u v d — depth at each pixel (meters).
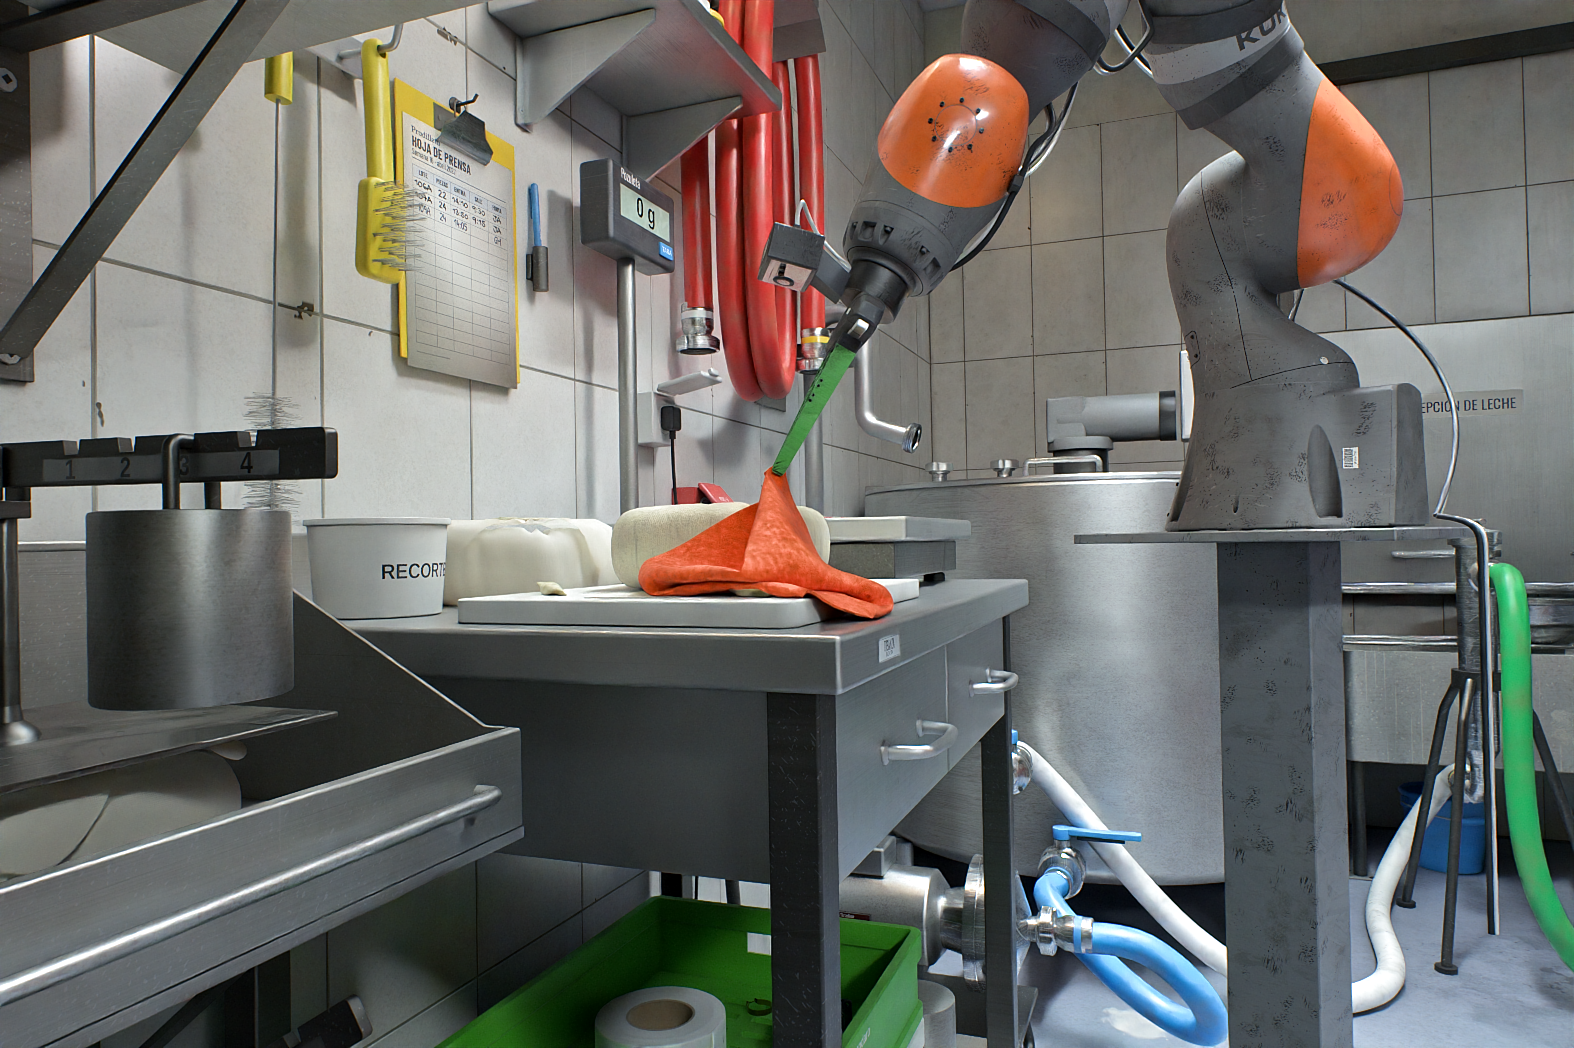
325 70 1.096
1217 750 2.152
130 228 0.887
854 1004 1.363
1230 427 1.125
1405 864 2.635
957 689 1.167
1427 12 3.210
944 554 1.457
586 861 0.828
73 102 0.843
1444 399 3.148
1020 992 1.863
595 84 1.573
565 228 1.524
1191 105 1.081
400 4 0.748
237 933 0.507
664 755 0.803
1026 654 2.217
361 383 1.135
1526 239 3.110
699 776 0.792
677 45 1.454
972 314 3.729
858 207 0.903
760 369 1.825
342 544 0.903
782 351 2.052
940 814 2.355
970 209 0.889
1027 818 2.214
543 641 0.765
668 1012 1.267
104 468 0.545
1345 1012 1.147
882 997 1.155
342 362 1.109
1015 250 3.674
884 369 3.187
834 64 2.777
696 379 1.652
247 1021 0.905
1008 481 2.242
